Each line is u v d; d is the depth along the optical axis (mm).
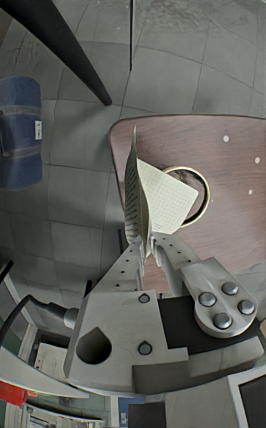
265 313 1680
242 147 270
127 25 445
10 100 361
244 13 377
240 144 267
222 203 314
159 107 626
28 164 535
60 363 1006
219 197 308
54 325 1281
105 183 741
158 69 555
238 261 393
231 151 272
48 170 688
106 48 492
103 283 72
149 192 192
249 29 432
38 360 930
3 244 833
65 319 58
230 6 365
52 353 1078
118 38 475
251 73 557
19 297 1071
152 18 433
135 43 493
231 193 307
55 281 982
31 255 879
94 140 660
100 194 760
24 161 505
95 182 735
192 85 590
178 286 70
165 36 482
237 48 499
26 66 464
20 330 1073
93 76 279
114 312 50
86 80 280
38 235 823
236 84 587
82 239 852
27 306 1131
